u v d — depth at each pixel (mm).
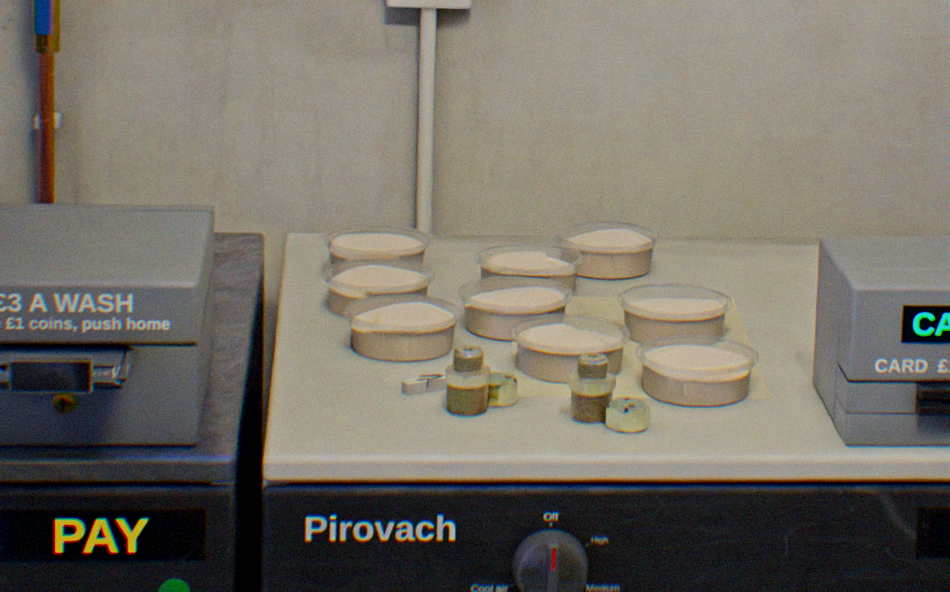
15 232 2161
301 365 2270
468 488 2064
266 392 2811
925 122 2832
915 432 2115
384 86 2769
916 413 2113
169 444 2058
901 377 2106
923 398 2098
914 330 2100
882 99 2823
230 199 2773
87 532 2037
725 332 2407
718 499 2083
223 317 2400
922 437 2116
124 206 2256
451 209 2797
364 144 2777
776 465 2085
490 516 2067
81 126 2745
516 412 2167
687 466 2078
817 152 2826
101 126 2747
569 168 2802
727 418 2171
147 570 2048
